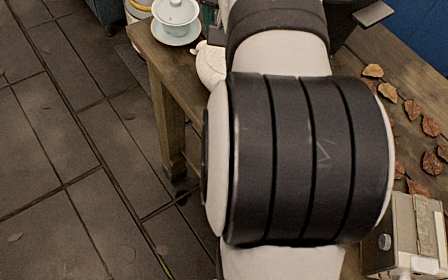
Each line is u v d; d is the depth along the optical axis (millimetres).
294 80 129
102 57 1744
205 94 711
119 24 1861
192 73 735
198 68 666
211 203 125
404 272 484
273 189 114
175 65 741
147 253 1309
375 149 115
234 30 158
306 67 138
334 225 121
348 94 124
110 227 1344
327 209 117
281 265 127
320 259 128
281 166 112
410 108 735
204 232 1365
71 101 1603
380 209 119
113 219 1360
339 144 114
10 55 1700
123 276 1264
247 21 151
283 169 112
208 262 1312
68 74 1675
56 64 1698
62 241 1304
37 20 1826
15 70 1660
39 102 1587
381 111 121
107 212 1371
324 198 115
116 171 1457
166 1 716
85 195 1397
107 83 1670
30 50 1726
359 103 121
